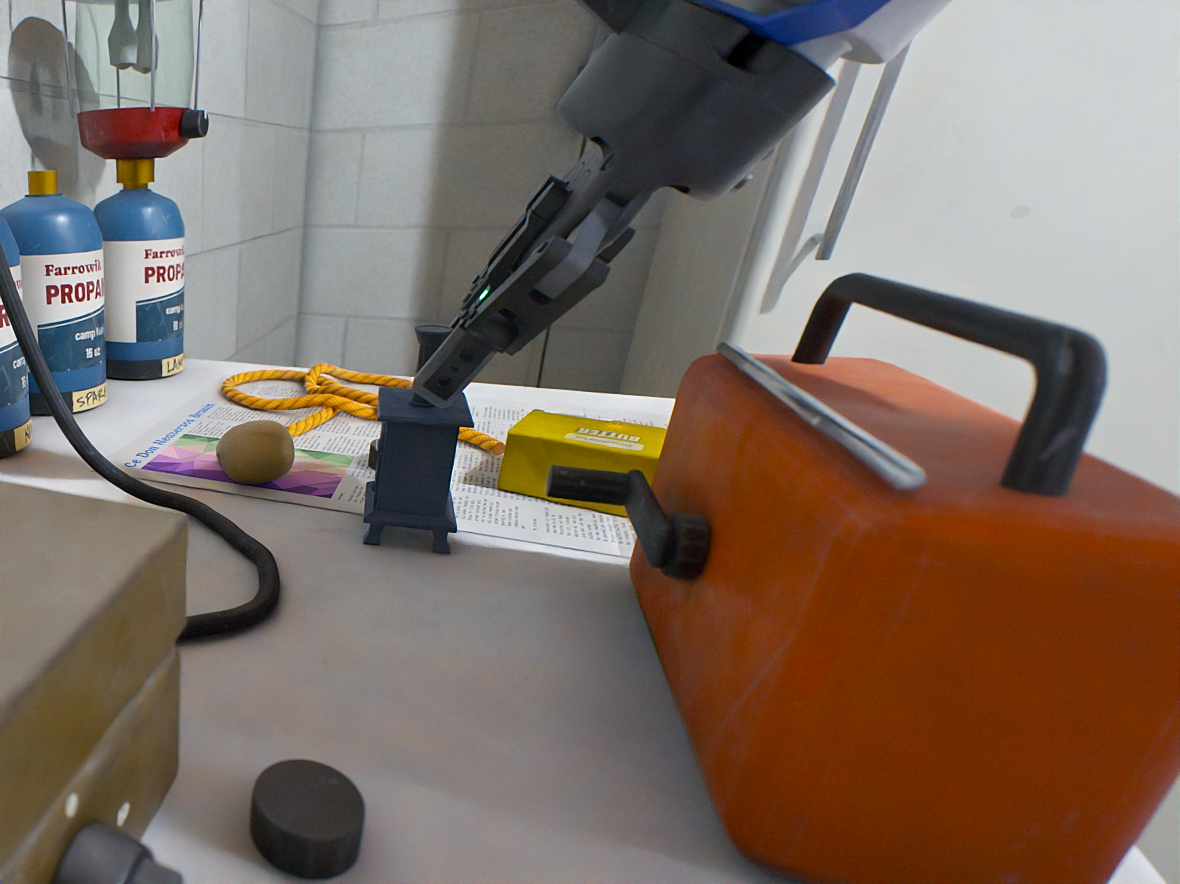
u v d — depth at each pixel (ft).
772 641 0.670
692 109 0.884
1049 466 0.560
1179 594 0.505
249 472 1.548
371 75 5.226
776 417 0.776
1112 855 0.575
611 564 1.249
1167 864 2.880
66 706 0.515
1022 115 2.398
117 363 2.465
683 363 3.528
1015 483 0.574
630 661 1.004
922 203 2.557
